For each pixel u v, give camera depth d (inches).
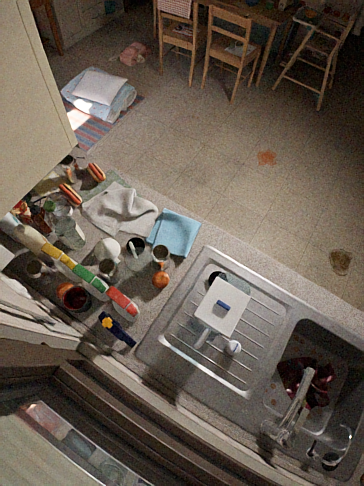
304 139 100.99
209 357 35.00
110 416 14.85
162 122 100.65
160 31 95.54
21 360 12.06
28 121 15.78
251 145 97.97
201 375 33.82
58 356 17.57
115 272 34.83
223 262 40.41
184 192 87.87
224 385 33.43
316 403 38.30
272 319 37.44
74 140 20.49
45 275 35.01
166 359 34.44
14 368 11.00
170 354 34.72
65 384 15.47
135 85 109.31
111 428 14.58
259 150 97.15
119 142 95.51
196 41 93.71
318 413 37.88
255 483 22.96
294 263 79.27
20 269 38.52
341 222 86.13
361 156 99.42
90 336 33.43
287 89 113.70
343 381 39.94
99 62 115.71
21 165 17.16
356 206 89.21
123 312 31.77
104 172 46.44
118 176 46.02
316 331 39.17
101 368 28.33
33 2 88.21
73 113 100.73
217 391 33.10
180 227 42.04
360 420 31.92
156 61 117.34
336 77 121.21
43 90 15.47
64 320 35.00
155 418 25.21
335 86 117.80
